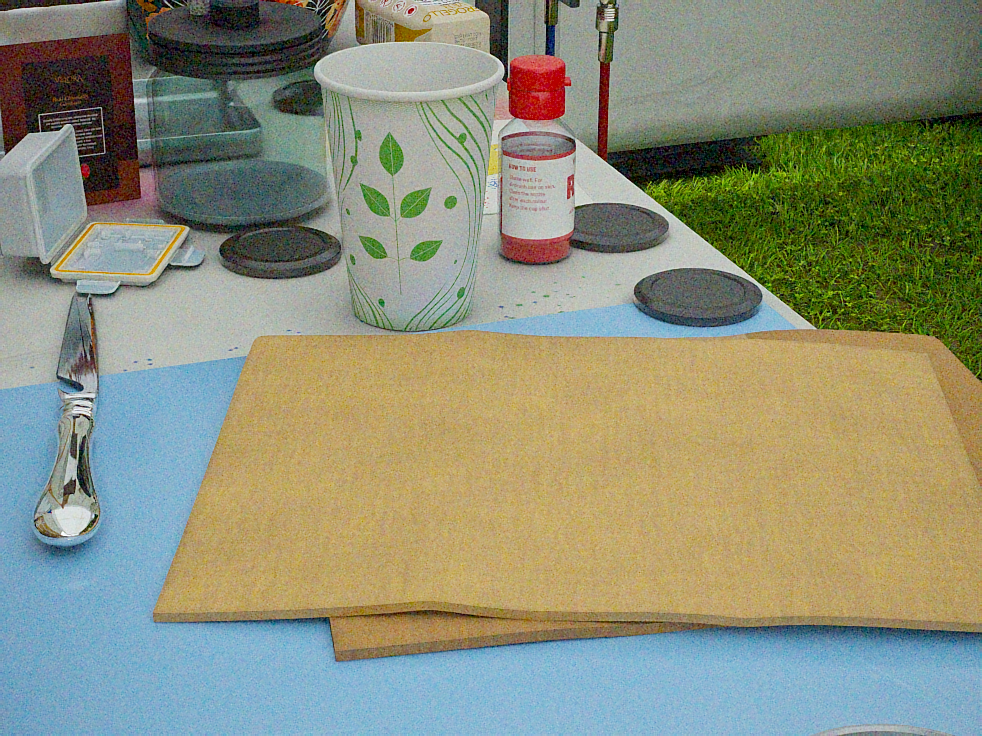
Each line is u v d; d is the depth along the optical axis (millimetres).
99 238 949
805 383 777
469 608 625
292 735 577
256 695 596
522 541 664
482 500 687
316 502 691
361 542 663
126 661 613
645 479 703
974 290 2895
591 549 660
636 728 581
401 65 867
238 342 841
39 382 804
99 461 735
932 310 2831
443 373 783
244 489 704
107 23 961
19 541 680
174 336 846
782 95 3228
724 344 813
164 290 893
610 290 896
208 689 599
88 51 963
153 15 1182
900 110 3308
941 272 2927
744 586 639
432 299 846
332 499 692
